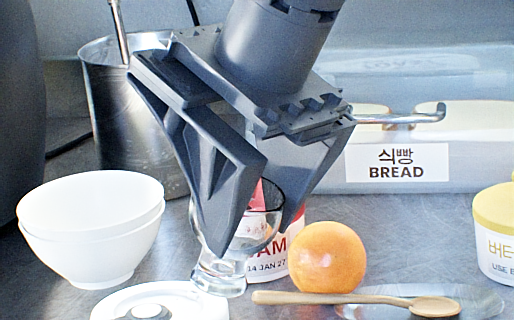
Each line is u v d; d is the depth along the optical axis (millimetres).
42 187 947
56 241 870
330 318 839
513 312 826
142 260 957
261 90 622
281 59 613
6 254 990
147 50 644
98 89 1041
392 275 895
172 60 651
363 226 985
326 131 650
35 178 1036
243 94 610
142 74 631
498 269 859
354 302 831
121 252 879
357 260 840
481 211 860
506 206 855
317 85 655
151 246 918
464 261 908
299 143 633
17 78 971
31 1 1315
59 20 1318
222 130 617
